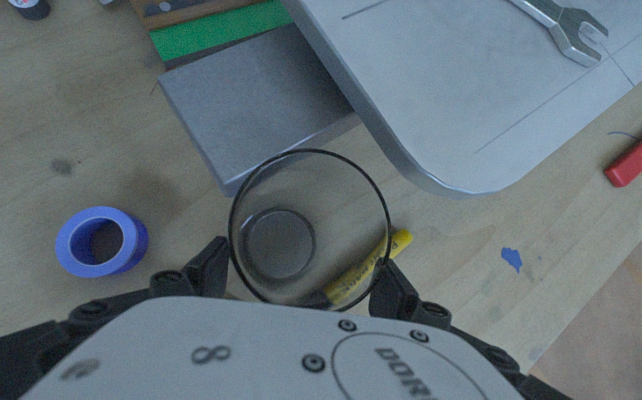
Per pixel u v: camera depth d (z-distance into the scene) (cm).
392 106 15.1
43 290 23.2
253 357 5.7
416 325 8.3
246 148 17.0
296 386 5.1
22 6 26.4
